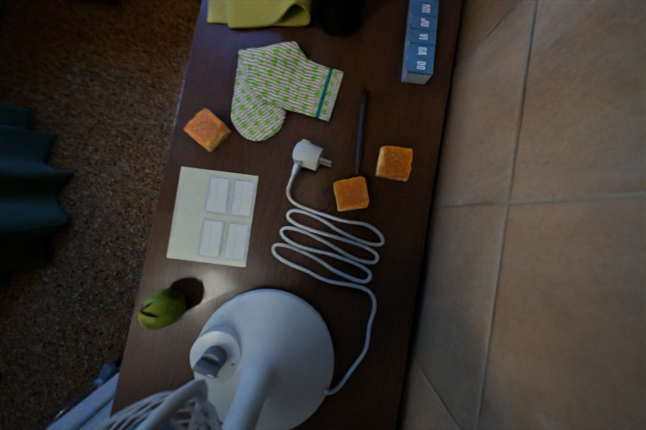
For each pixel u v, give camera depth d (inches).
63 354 44.26
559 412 5.38
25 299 44.71
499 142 8.92
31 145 42.84
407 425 11.80
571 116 6.34
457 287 9.84
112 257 45.33
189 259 12.20
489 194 8.95
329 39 12.98
